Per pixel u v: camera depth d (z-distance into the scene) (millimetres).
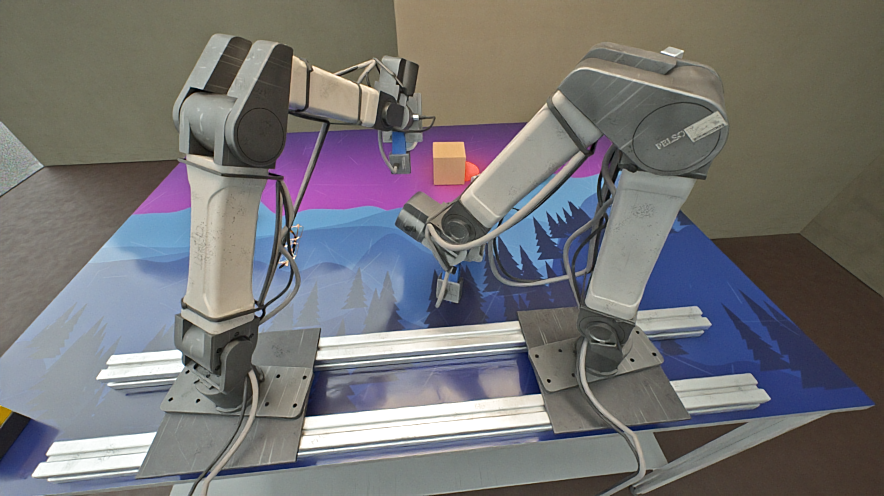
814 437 1210
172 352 535
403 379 542
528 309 640
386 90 568
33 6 1936
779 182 1702
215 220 345
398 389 530
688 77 255
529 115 1328
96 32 2048
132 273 711
